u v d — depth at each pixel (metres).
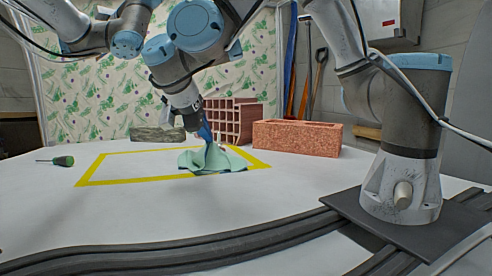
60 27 0.253
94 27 0.298
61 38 0.273
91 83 0.840
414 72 0.193
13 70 1.123
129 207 0.342
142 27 0.323
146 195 0.395
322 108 1.679
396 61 0.210
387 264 0.158
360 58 0.301
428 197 0.208
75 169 0.505
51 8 0.228
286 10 1.856
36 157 0.599
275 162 0.614
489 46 0.421
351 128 1.417
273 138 0.731
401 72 0.187
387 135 0.241
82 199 0.342
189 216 0.331
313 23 1.618
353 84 0.324
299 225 0.252
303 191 0.421
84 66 0.807
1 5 1.065
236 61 1.094
